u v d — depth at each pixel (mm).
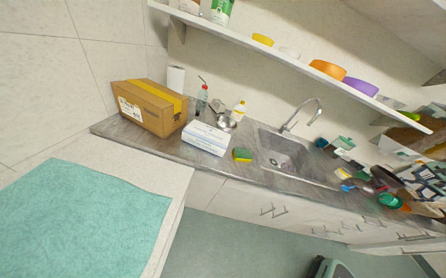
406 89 647
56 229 215
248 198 660
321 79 553
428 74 582
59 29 255
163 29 608
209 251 858
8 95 216
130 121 489
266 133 885
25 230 198
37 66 242
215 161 477
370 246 1018
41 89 261
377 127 833
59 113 311
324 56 621
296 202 619
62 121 324
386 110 542
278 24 568
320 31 558
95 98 398
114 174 337
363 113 785
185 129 474
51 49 255
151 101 391
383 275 1079
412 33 454
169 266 730
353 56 597
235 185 580
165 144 459
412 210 617
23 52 217
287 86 757
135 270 212
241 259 878
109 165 351
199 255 822
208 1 548
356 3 450
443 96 633
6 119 223
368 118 801
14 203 218
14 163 252
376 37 532
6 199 217
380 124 760
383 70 611
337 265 827
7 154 237
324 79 506
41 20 225
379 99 614
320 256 1003
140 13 445
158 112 393
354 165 867
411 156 780
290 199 604
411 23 414
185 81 833
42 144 294
